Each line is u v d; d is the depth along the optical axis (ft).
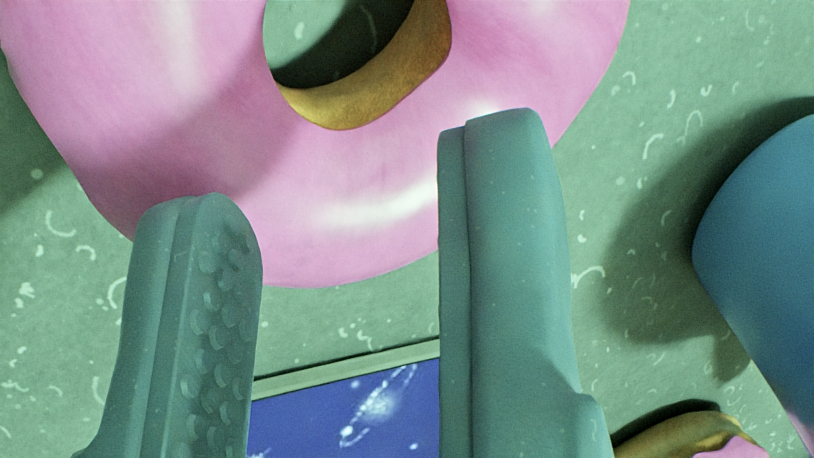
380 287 0.608
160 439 0.266
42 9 0.278
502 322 0.216
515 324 0.214
